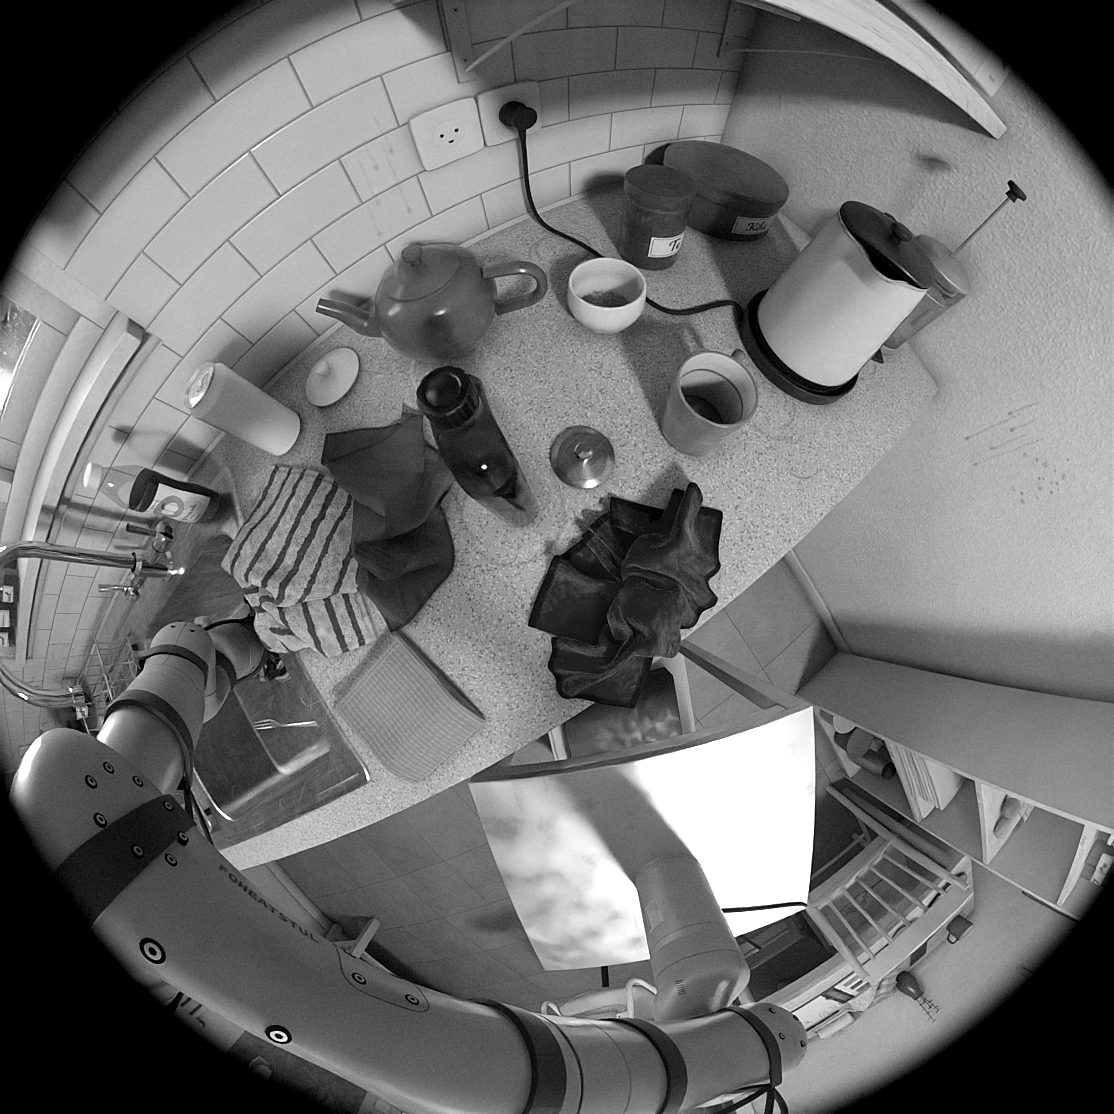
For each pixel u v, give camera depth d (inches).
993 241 7.18
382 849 43.50
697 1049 2.40
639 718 35.67
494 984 38.23
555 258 17.17
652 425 15.82
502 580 14.91
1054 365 7.63
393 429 15.51
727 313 16.75
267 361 14.97
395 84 6.38
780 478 15.56
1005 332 9.85
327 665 14.29
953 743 19.48
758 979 24.17
